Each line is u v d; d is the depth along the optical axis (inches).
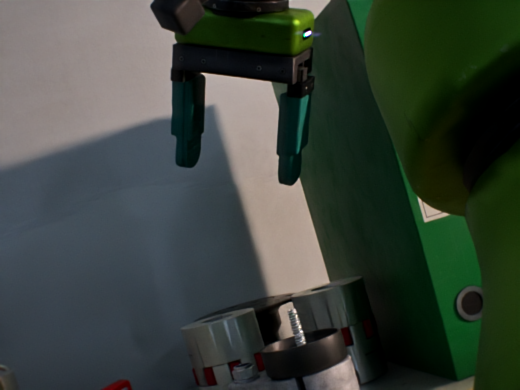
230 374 26.14
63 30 36.63
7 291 35.17
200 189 36.94
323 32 26.54
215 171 37.12
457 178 5.58
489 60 4.39
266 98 37.80
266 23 22.43
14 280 35.27
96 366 35.47
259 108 37.70
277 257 37.19
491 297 4.67
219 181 37.10
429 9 4.84
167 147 36.88
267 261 37.10
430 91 4.81
